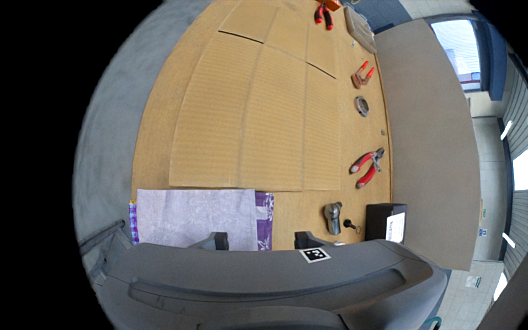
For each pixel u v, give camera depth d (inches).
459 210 13.39
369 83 17.11
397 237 14.40
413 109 17.24
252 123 7.92
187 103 5.42
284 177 9.36
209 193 6.66
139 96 16.33
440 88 13.73
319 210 11.57
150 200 4.55
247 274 2.68
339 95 13.08
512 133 83.52
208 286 2.08
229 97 6.88
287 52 8.98
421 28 12.51
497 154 137.00
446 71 12.35
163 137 5.02
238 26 6.12
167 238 4.90
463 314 57.62
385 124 19.21
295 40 9.32
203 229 6.14
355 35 15.12
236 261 2.99
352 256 3.72
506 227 110.24
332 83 12.07
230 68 6.59
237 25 6.04
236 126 7.34
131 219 3.71
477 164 11.57
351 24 14.26
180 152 5.54
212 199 6.72
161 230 4.73
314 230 11.28
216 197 6.87
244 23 6.32
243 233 7.46
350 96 14.19
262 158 8.43
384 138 18.71
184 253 2.72
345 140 13.47
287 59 9.03
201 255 2.86
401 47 16.44
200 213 6.18
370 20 60.33
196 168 6.13
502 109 88.38
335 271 3.12
